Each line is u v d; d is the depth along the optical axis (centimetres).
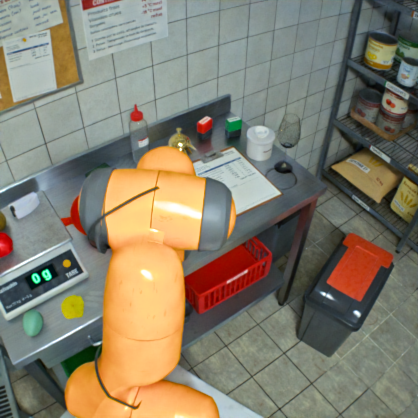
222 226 54.2
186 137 159.6
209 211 53.5
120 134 157.5
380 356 193.9
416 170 218.1
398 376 185.9
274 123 213.5
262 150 155.4
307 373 189.1
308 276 227.7
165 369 53.9
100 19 121.9
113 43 130.4
